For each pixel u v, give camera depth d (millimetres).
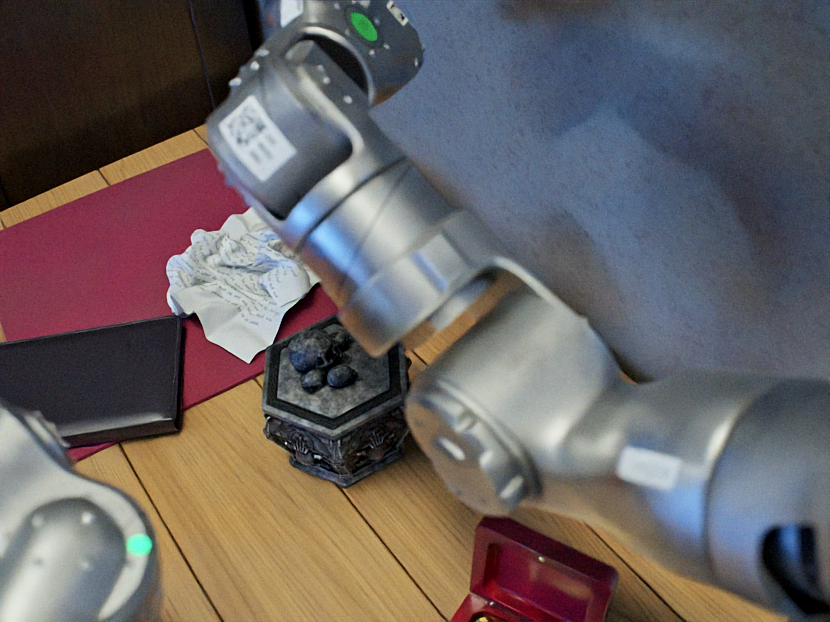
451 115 748
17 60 862
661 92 522
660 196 569
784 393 222
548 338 306
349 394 576
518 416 292
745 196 503
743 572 213
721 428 227
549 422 293
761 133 470
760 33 437
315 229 324
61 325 749
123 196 883
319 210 312
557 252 709
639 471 243
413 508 601
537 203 700
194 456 643
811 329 506
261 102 313
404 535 585
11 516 257
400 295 309
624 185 596
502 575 511
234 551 583
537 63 613
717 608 530
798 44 420
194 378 695
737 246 529
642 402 258
